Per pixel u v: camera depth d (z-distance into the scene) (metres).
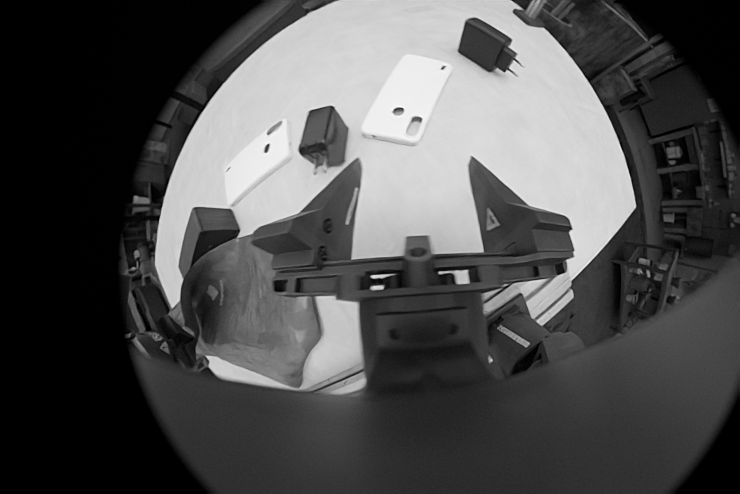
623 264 1.013
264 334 0.140
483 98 0.134
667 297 0.660
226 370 0.170
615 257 1.196
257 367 0.129
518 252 0.072
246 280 0.141
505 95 0.134
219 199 0.102
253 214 0.127
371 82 0.110
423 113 0.126
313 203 0.061
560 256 0.061
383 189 0.153
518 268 0.080
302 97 0.097
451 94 0.130
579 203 0.187
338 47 0.076
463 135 0.147
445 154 0.152
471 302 0.050
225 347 0.101
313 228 0.055
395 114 0.130
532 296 0.166
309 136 0.087
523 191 0.173
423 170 0.154
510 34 0.091
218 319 0.105
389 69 0.107
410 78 0.109
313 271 0.062
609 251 1.155
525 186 0.171
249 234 0.131
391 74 0.104
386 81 0.107
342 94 0.109
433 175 0.157
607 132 0.159
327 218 0.064
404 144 0.142
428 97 0.120
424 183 0.158
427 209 0.165
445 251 0.179
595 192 0.187
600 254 1.137
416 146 0.145
